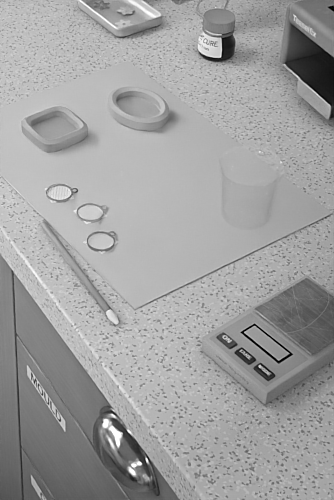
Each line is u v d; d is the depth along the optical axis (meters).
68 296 0.979
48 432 1.214
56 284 0.992
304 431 0.851
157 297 0.973
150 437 0.863
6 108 1.221
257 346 0.901
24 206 1.083
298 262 1.007
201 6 1.398
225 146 1.152
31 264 1.015
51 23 1.374
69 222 1.059
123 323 0.950
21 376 1.246
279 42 1.321
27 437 1.298
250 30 1.346
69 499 1.217
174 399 0.881
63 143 1.150
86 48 1.323
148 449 0.874
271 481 0.815
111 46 1.325
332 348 0.897
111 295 0.979
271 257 1.013
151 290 0.980
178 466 0.830
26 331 1.179
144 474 0.961
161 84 1.254
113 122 1.193
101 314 0.960
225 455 0.835
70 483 1.195
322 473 0.819
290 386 0.882
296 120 1.189
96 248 1.026
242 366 0.884
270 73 1.266
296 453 0.835
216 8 1.290
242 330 0.916
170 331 0.941
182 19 1.373
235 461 0.830
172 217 1.061
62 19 1.381
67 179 1.114
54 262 1.016
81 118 1.201
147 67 1.284
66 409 1.133
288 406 0.871
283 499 0.802
